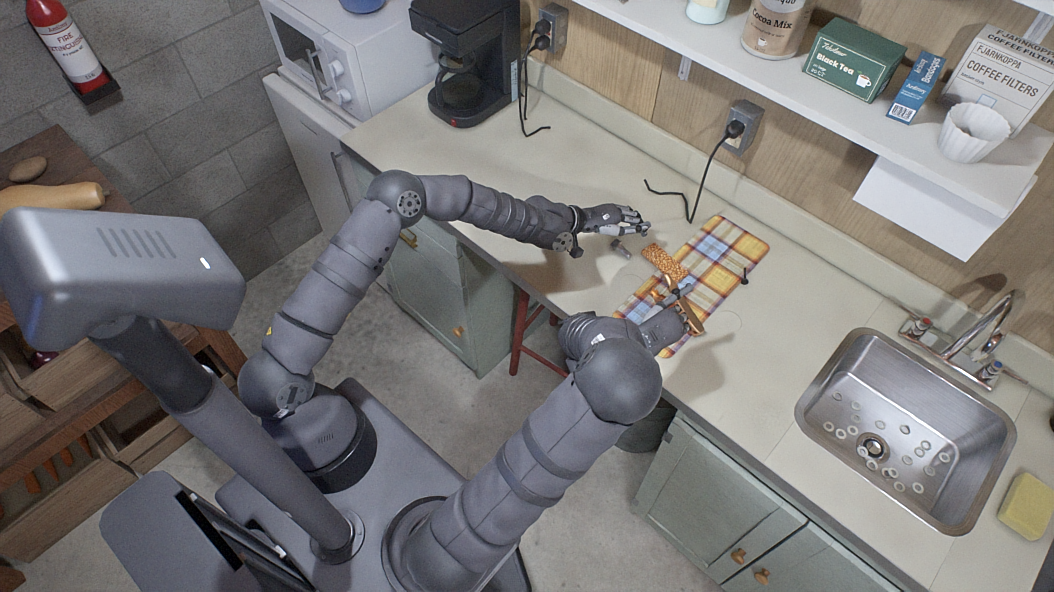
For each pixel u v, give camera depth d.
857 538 1.111
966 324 1.300
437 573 0.780
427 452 1.093
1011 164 0.944
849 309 1.389
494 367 2.319
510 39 1.625
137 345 0.469
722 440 1.239
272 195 2.380
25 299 0.374
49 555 1.923
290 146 2.191
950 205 1.057
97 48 1.637
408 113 1.773
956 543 1.098
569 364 1.042
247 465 0.660
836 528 1.140
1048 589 1.862
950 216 1.068
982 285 1.242
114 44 1.663
